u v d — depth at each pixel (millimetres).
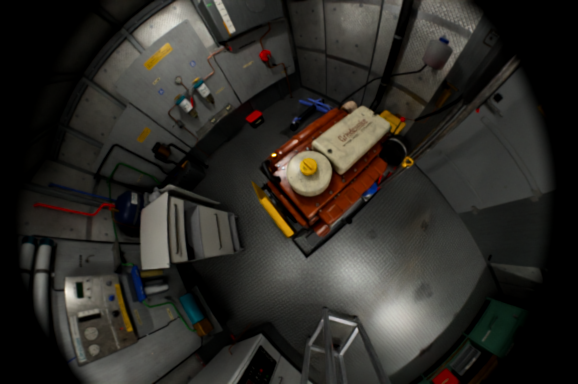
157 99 784
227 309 1173
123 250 677
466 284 569
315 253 1158
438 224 888
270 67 1194
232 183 1583
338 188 560
